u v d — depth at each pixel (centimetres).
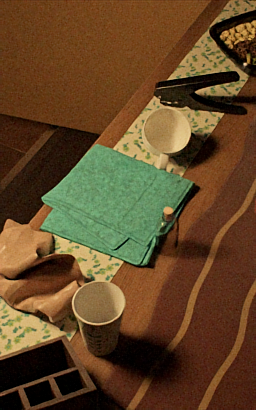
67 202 141.0
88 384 103.1
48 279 126.7
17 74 277.0
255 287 130.2
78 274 128.3
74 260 128.6
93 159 148.1
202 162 150.3
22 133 289.8
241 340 123.1
